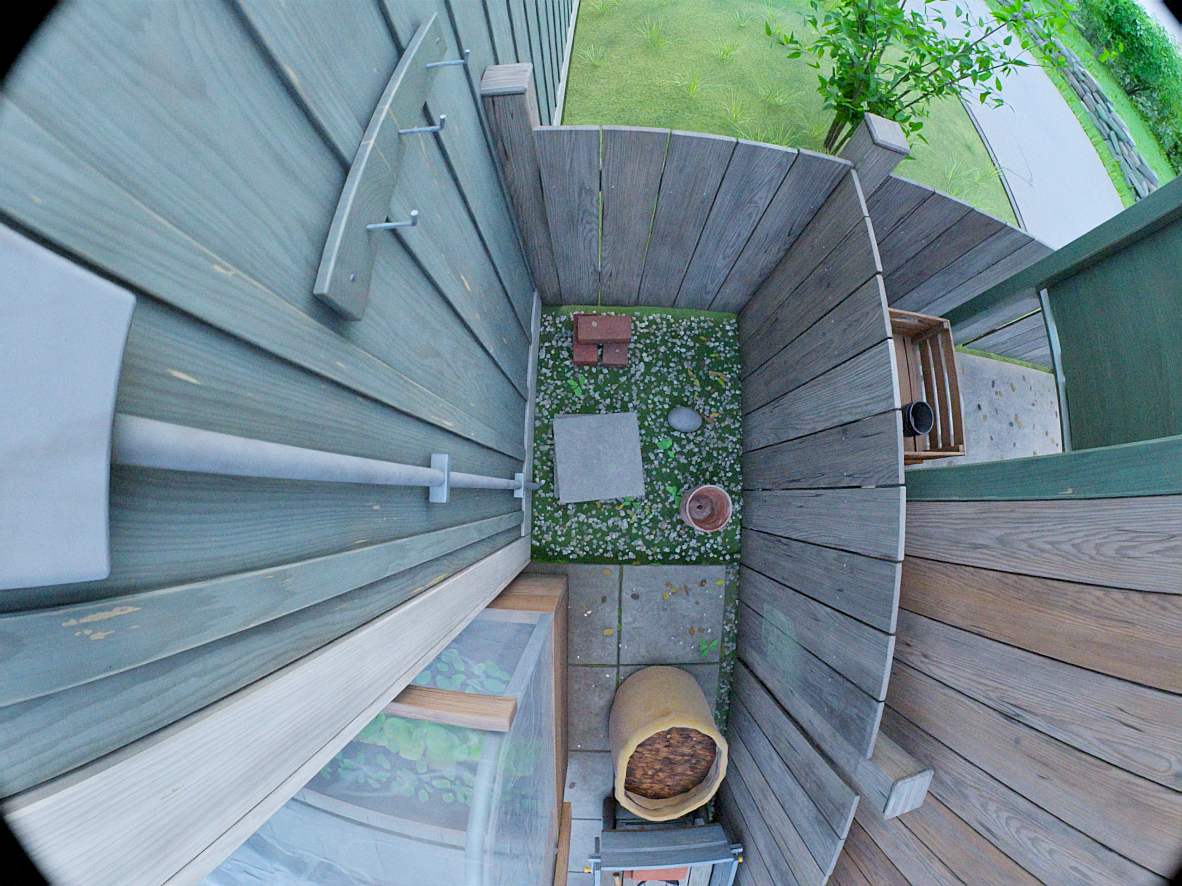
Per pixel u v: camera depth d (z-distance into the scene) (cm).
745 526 153.4
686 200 96.6
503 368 106.7
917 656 72.6
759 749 114.3
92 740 6.5
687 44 191.2
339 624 35.9
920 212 83.5
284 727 23.3
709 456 164.3
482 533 90.2
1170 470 20.7
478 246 79.7
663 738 117.4
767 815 96.6
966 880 31.8
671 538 160.4
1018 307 116.3
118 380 9.8
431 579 62.4
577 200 98.3
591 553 159.7
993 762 41.7
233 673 20.2
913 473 82.1
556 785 100.5
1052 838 20.2
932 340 118.2
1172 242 25.8
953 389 109.6
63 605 7.5
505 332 110.5
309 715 27.0
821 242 93.1
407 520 54.3
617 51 188.6
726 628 156.8
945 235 89.7
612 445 155.0
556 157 81.8
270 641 25.2
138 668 11.9
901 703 73.8
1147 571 23.0
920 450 123.9
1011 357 168.0
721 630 157.2
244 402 23.9
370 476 38.4
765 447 140.8
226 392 21.9
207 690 17.2
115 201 9.0
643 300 158.8
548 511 160.9
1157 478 23.0
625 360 160.6
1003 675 47.1
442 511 68.1
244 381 23.8
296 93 20.5
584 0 195.8
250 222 21.3
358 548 40.5
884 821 64.1
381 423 46.6
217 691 18.1
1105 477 32.8
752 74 189.4
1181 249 23.6
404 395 50.9
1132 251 39.5
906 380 126.2
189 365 18.2
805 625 99.2
